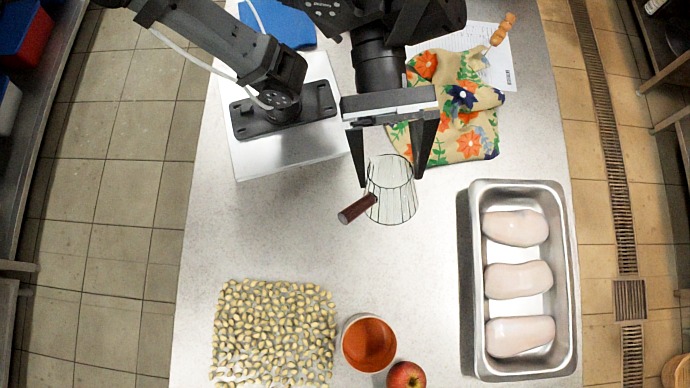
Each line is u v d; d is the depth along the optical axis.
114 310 1.359
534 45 0.707
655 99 1.646
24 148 1.335
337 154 0.621
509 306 0.568
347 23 0.338
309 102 0.635
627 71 1.687
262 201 0.614
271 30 0.697
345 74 0.681
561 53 1.703
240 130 0.626
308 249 0.593
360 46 0.370
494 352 0.533
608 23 1.772
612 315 1.359
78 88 1.635
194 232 0.599
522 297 0.571
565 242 0.557
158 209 1.474
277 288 0.576
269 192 0.618
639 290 1.395
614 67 1.691
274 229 0.601
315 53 0.674
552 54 1.699
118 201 1.482
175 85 1.633
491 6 0.733
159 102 1.609
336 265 0.586
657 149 1.568
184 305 0.566
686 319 1.344
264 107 0.541
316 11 0.330
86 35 1.724
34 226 1.446
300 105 0.626
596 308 1.369
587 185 1.514
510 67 0.689
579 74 1.671
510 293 0.558
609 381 1.285
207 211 0.609
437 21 0.319
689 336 1.323
